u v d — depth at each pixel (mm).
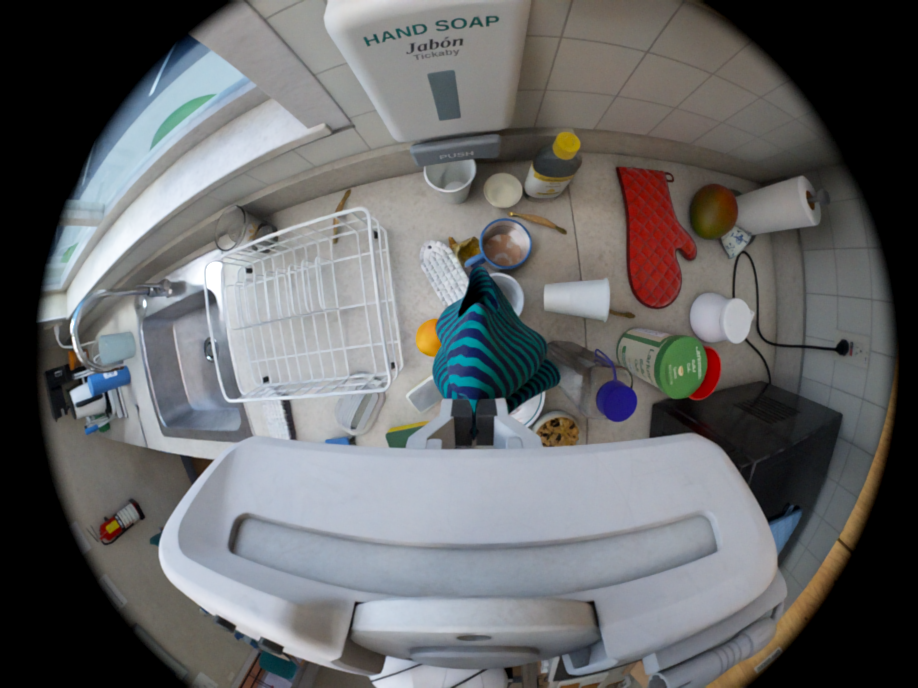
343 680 2075
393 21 97
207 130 272
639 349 453
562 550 64
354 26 94
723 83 166
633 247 487
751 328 518
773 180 382
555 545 65
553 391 575
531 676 1653
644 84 230
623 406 299
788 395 406
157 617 733
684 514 64
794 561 328
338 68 196
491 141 286
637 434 585
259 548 59
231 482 75
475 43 129
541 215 509
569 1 118
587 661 51
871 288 176
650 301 505
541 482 83
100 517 679
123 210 311
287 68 164
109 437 758
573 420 548
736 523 55
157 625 682
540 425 553
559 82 260
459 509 75
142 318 597
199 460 1735
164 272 564
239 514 65
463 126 252
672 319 531
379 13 88
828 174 202
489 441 137
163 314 648
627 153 462
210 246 546
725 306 410
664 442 93
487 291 360
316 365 590
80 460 653
